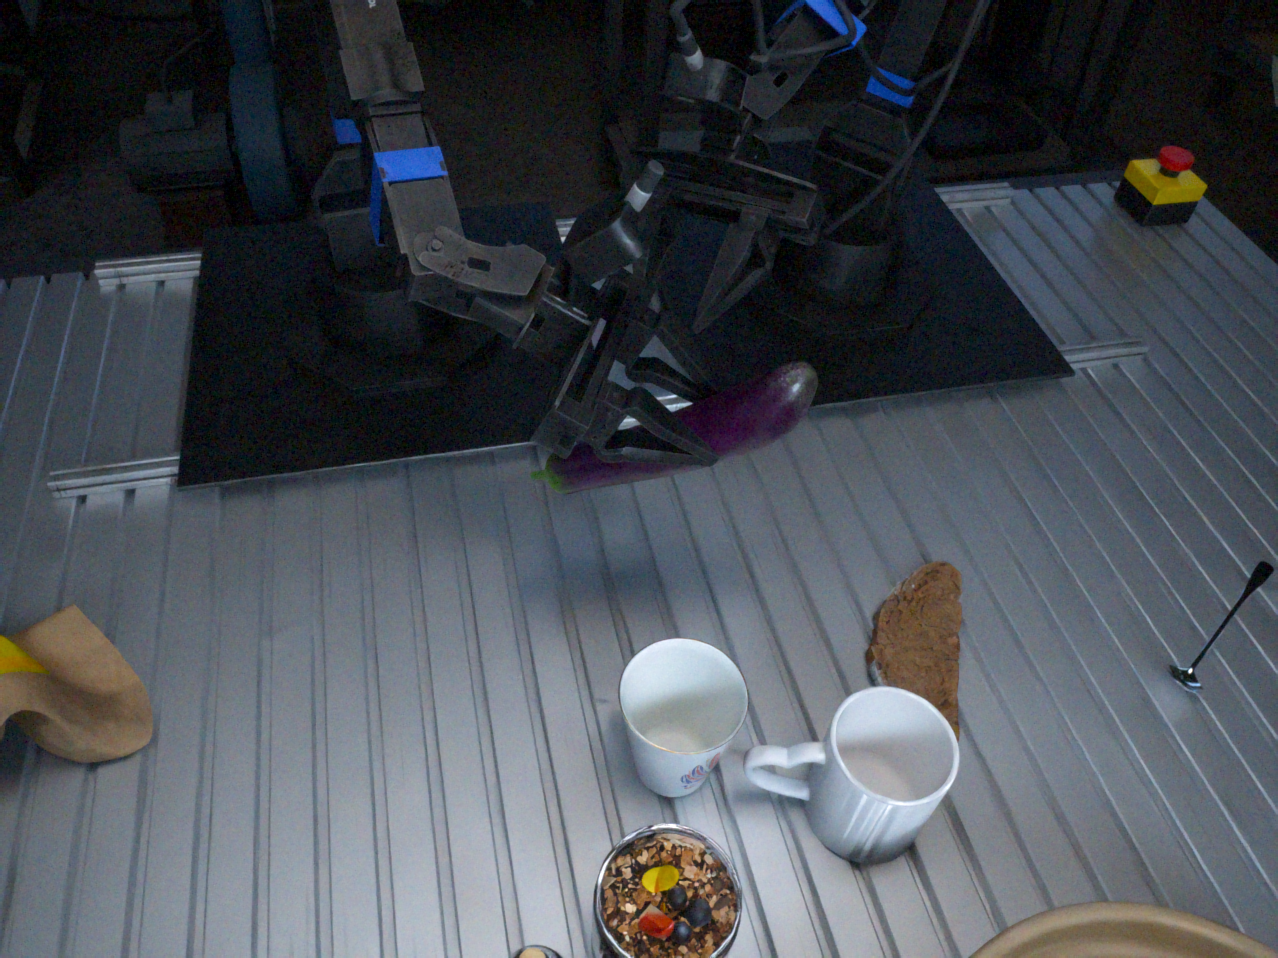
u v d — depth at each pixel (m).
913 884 0.654
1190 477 0.924
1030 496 0.896
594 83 3.188
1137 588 0.832
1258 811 0.701
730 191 0.688
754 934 0.628
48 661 0.728
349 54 0.598
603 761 0.714
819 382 0.946
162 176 2.235
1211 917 0.649
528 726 0.717
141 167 2.209
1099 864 0.670
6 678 0.630
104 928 0.608
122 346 0.966
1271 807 0.706
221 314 0.966
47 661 0.728
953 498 0.890
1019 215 1.213
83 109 2.916
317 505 0.860
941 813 0.689
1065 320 1.075
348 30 0.603
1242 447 0.955
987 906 0.659
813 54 0.683
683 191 0.705
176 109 2.169
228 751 0.691
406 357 0.924
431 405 0.896
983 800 0.697
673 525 0.851
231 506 0.838
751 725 0.740
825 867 0.659
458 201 2.689
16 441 0.875
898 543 0.851
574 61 3.284
